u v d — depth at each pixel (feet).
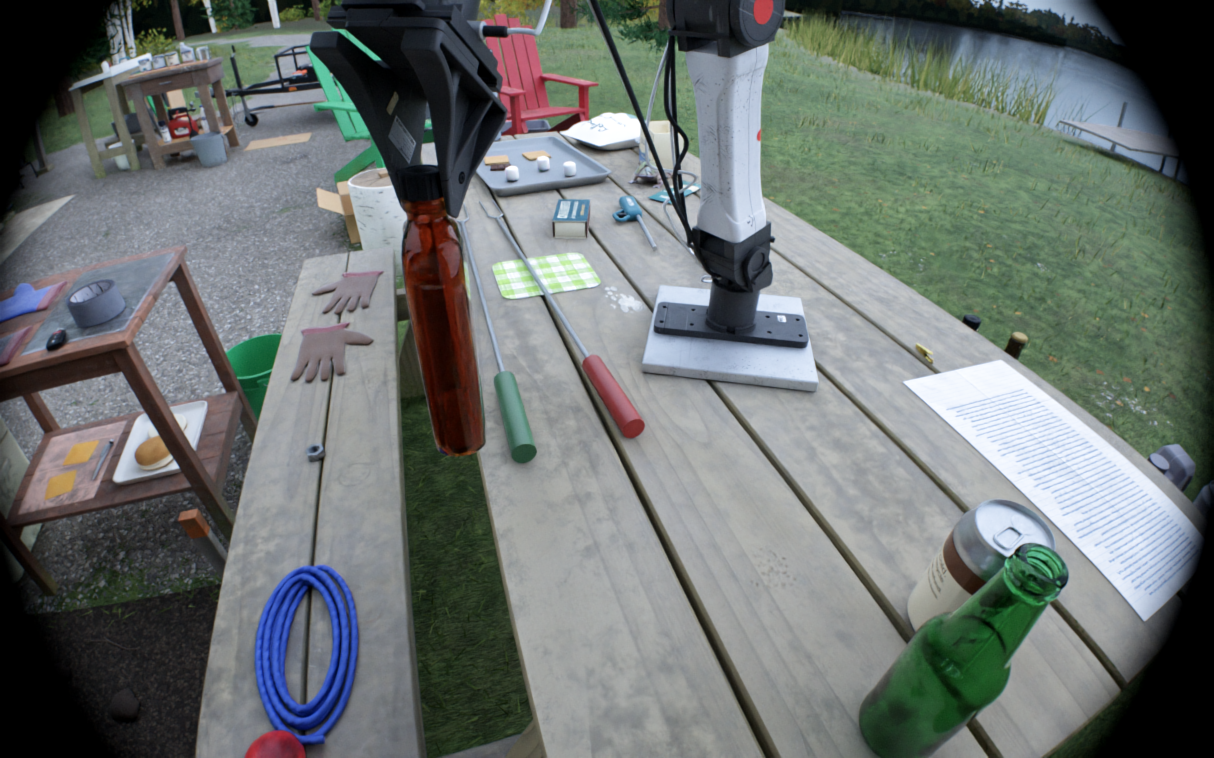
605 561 1.498
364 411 3.567
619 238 3.300
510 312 2.587
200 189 12.484
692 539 1.556
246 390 5.049
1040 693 1.153
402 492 3.068
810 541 1.546
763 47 1.551
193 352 6.709
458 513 4.699
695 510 1.640
